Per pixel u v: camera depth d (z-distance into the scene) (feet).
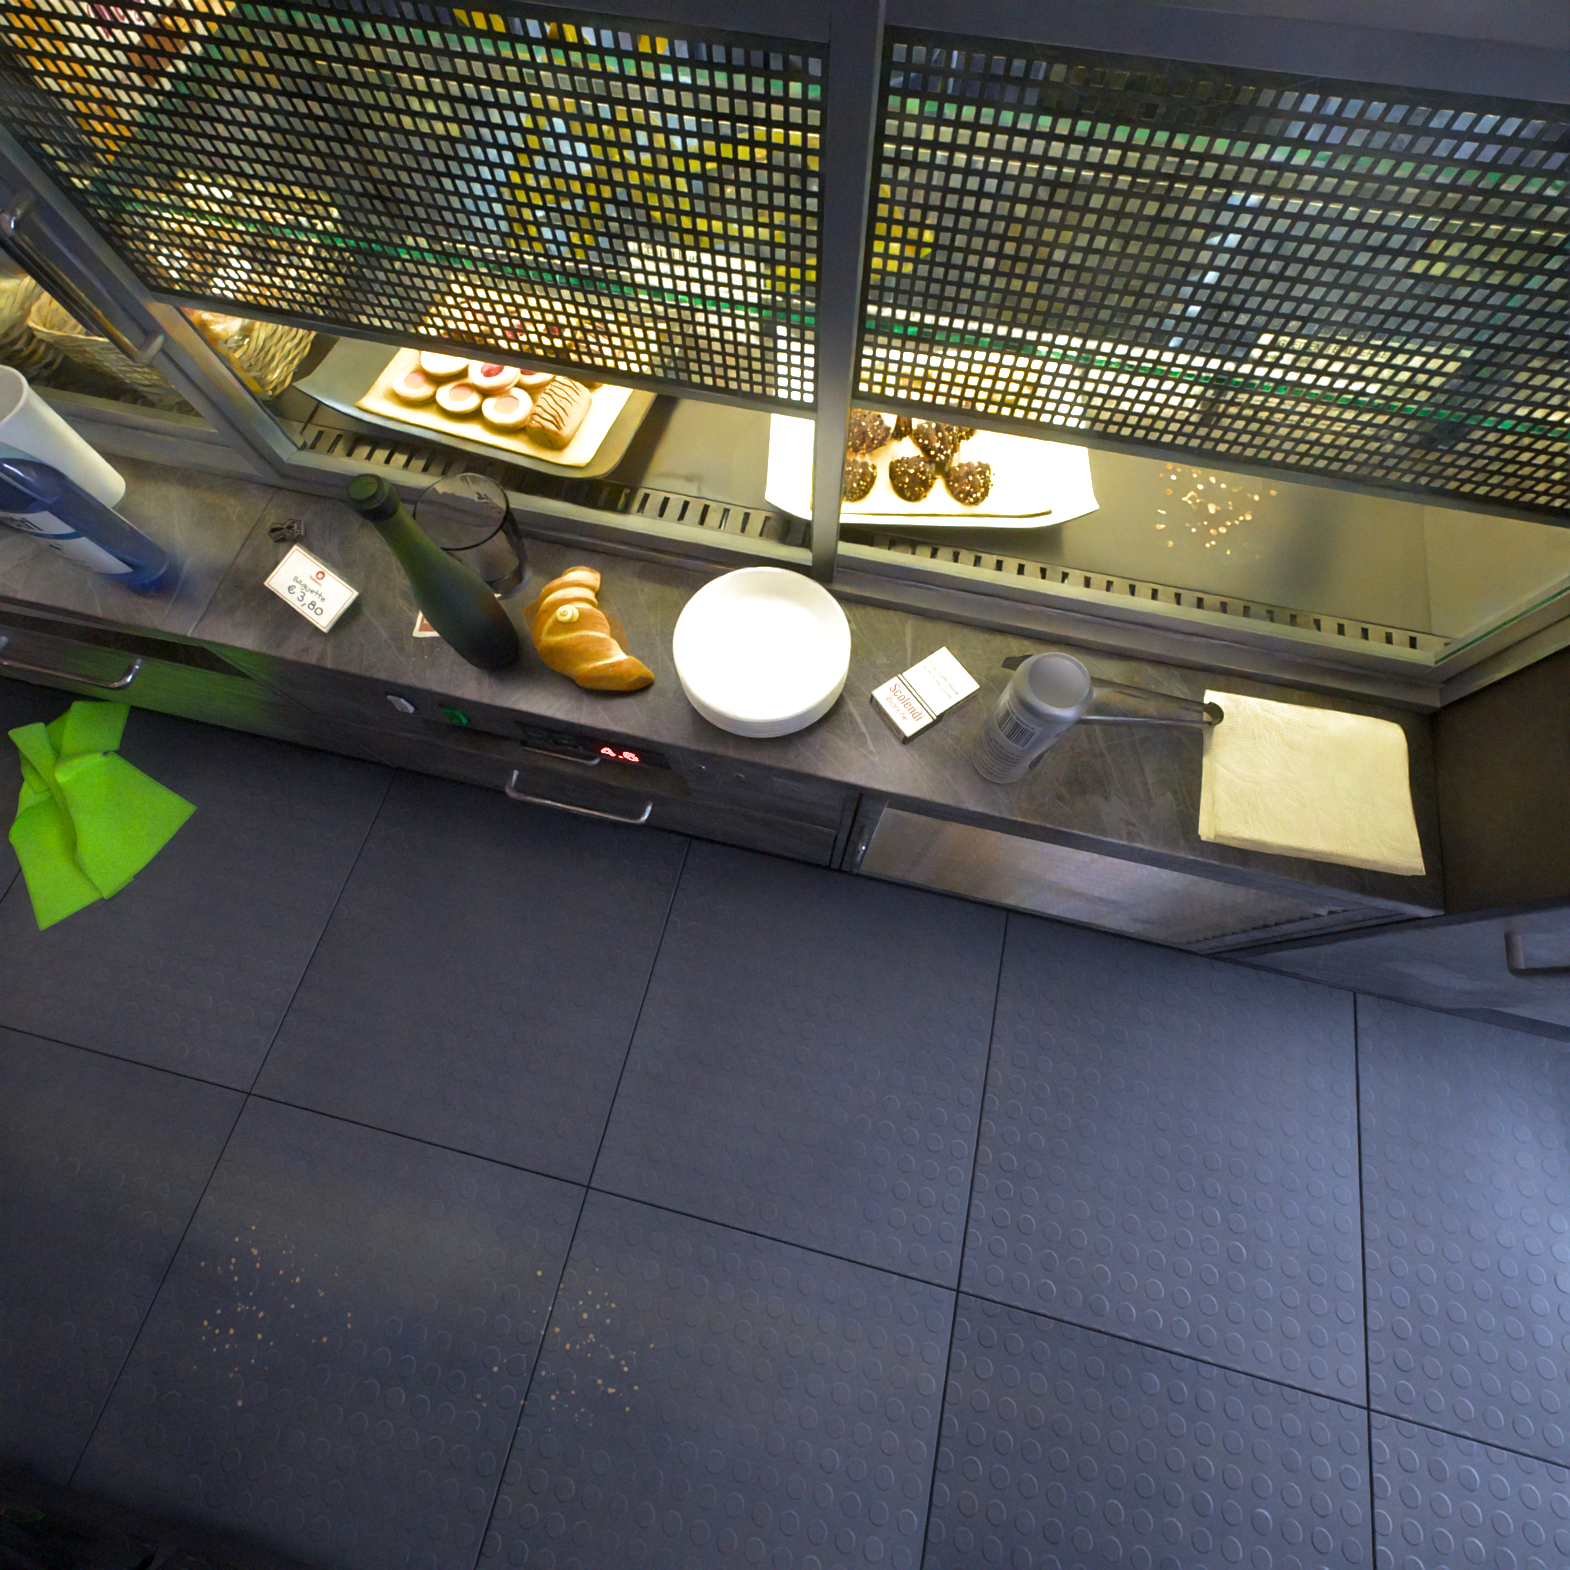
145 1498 2.678
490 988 3.283
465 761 2.915
